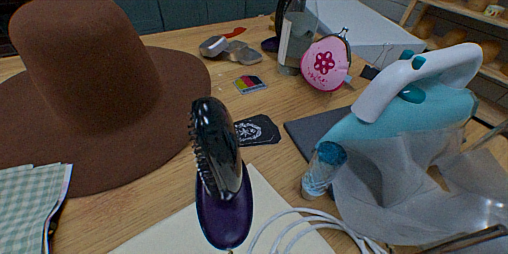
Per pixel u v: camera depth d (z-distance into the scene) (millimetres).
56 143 295
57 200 242
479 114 1553
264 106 394
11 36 238
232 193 194
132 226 235
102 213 242
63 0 269
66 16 247
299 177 294
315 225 244
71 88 260
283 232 236
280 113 384
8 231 206
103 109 289
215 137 147
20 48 236
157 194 262
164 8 1451
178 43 541
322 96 429
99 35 256
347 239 242
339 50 356
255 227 243
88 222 234
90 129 300
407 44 747
